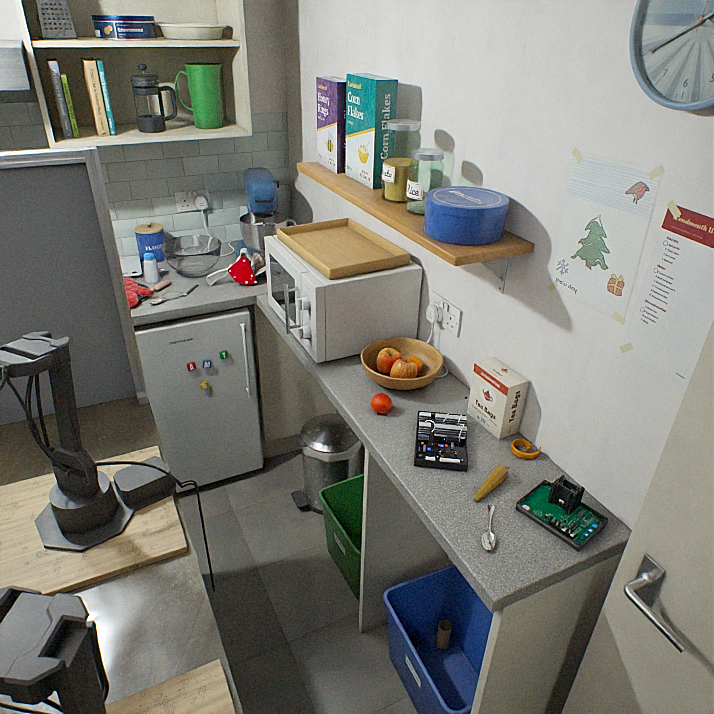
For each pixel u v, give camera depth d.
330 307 1.669
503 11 1.244
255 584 2.147
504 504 1.277
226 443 2.471
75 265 1.489
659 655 1.020
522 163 1.290
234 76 2.181
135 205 2.434
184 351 2.175
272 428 2.595
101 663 0.696
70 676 0.579
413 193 1.445
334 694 1.806
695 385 0.848
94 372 1.650
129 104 2.231
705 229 0.942
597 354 1.210
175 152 2.403
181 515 1.332
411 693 1.769
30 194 1.369
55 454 1.219
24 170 1.340
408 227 1.386
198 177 2.492
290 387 2.529
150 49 2.175
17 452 1.509
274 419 2.575
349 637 1.972
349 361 1.787
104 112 2.003
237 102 2.218
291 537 2.341
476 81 1.370
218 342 2.220
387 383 1.590
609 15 1.018
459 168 1.501
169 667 1.024
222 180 2.543
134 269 2.337
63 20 1.866
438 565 1.992
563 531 1.189
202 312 2.128
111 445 1.539
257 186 2.259
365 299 1.710
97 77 1.945
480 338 1.577
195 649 1.054
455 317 1.650
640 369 1.119
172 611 1.119
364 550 1.766
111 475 1.416
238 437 2.484
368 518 1.698
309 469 2.358
